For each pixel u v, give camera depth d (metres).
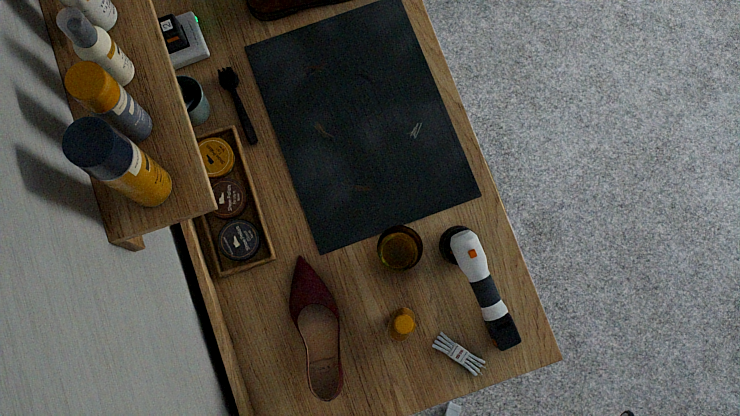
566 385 1.977
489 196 1.256
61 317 0.629
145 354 0.832
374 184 1.256
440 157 1.265
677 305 2.017
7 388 0.495
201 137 1.252
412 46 1.302
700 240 2.051
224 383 1.210
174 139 0.859
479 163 1.266
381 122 1.276
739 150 2.099
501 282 1.229
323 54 1.299
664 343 1.998
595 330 2.004
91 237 0.783
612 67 2.144
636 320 2.009
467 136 1.275
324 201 1.250
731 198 2.073
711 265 2.038
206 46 1.279
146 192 0.780
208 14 1.316
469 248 1.146
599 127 2.110
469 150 1.271
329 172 1.260
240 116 1.270
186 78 1.212
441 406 1.966
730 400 1.971
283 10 1.288
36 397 0.533
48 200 0.694
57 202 0.716
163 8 1.318
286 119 1.277
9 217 0.593
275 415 1.188
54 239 0.675
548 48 2.154
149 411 0.776
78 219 0.761
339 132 1.272
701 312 2.014
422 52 1.300
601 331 2.004
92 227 0.798
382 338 1.211
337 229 1.241
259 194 1.255
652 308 2.016
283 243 1.240
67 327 0.634
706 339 2.000
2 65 0.695
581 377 1.981
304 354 1.206
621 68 2.144
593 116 2.116
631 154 2.096
